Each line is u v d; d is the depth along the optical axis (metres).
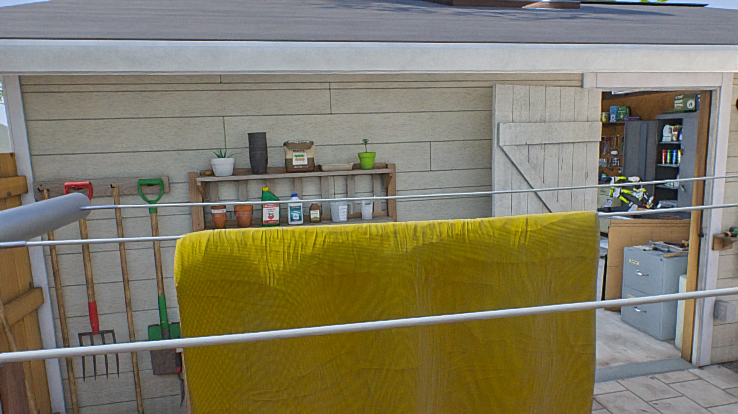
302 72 1.964
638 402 3.040
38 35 1.791
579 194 2.927
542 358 0.545
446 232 0.508
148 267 2.600
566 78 2.940
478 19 3.229
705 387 3.191
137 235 2.565
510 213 2.616
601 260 6.424
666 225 4.360
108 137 2.468
